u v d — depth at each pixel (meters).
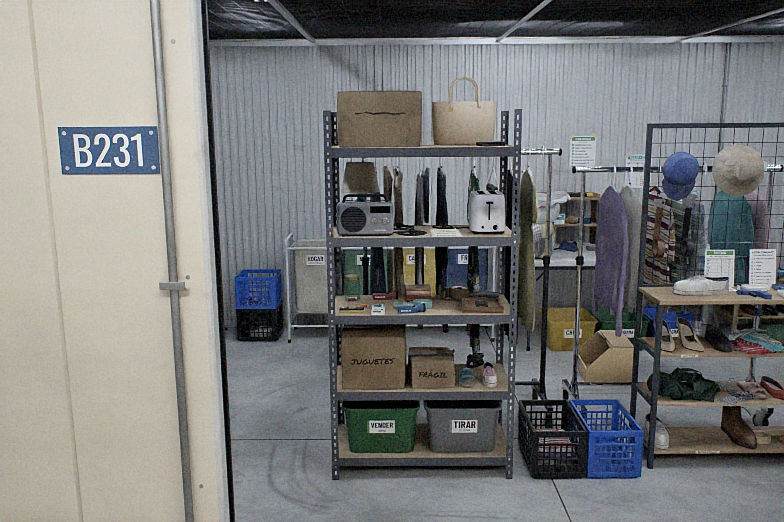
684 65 5.871
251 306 5.834
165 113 1.330
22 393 1.456
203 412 1.462
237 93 5.911
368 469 3.695
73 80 1.336
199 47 1.338
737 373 5.063
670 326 5.519
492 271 6.205
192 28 1.318
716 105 5.931
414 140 3.330
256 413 4.424
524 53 5.844
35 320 1.426
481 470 3.675
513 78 5.894
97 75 1.335
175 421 1.465
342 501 3.383
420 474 3.638
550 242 5.439
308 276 5.792
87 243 1.395
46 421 1.467
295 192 6.079
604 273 4.210
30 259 1.403
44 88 1.339
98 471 1.487
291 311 6.278
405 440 3.592
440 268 3.926
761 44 5.838
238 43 5.831
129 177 1.371
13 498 1.500
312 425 4.241
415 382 3.528
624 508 3.303
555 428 3.957
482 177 6.037
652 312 5.920
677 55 5.856
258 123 5.970
